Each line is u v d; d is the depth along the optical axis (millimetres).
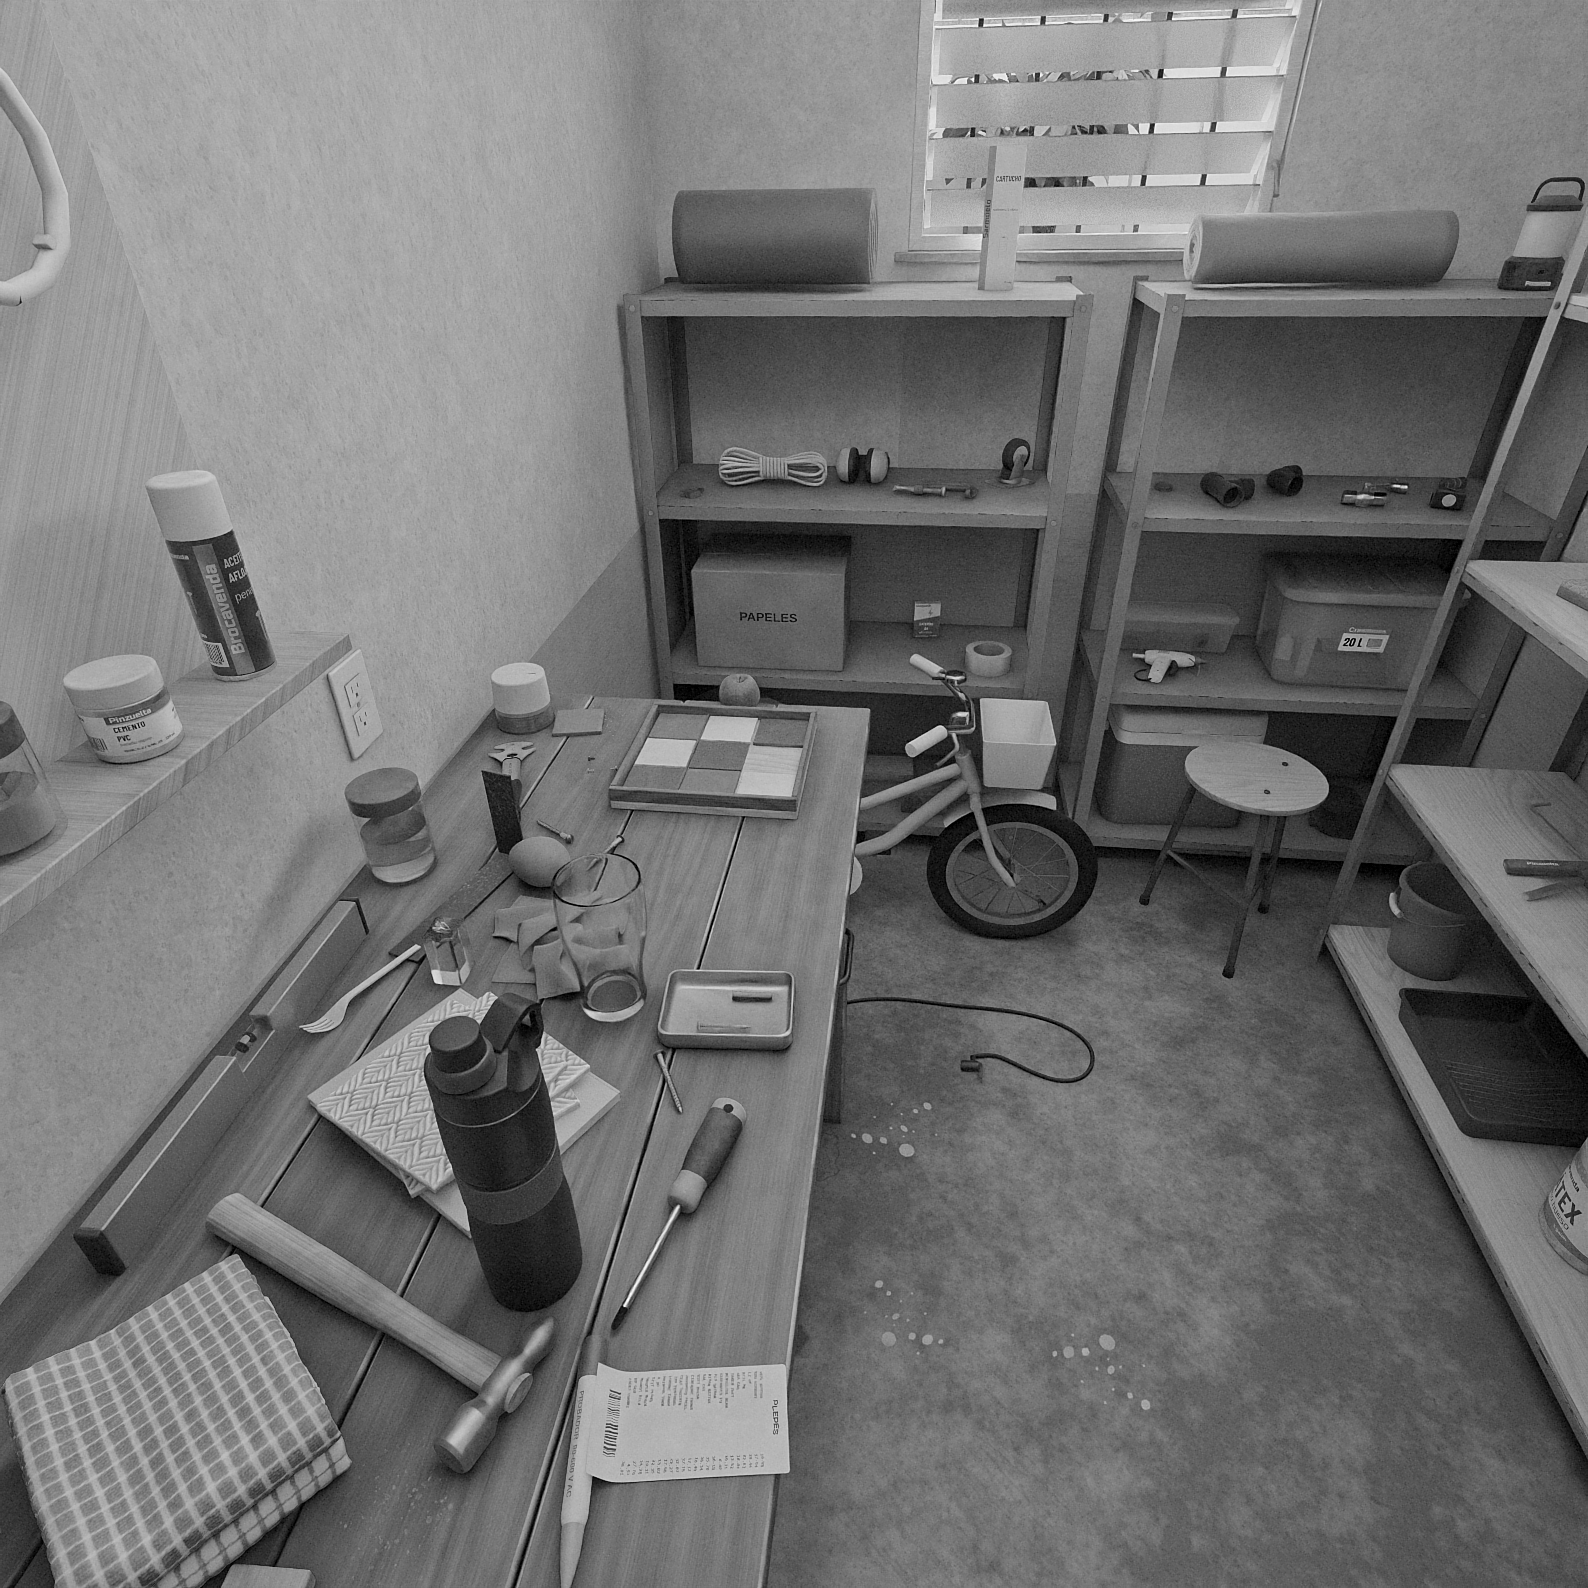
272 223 971
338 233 1079
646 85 2160
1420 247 1955
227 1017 972
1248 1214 1766
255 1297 669
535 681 1437
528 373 1615
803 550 2494
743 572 2370
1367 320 2227
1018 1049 2102
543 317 1665
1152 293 2048
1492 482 1718
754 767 1351
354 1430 654
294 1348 679
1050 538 2182
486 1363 667
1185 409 2374
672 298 2041
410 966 1036
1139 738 2494
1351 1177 1828
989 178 1997
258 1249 742
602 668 2096
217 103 889
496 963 1038
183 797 895
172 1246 768
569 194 1751
